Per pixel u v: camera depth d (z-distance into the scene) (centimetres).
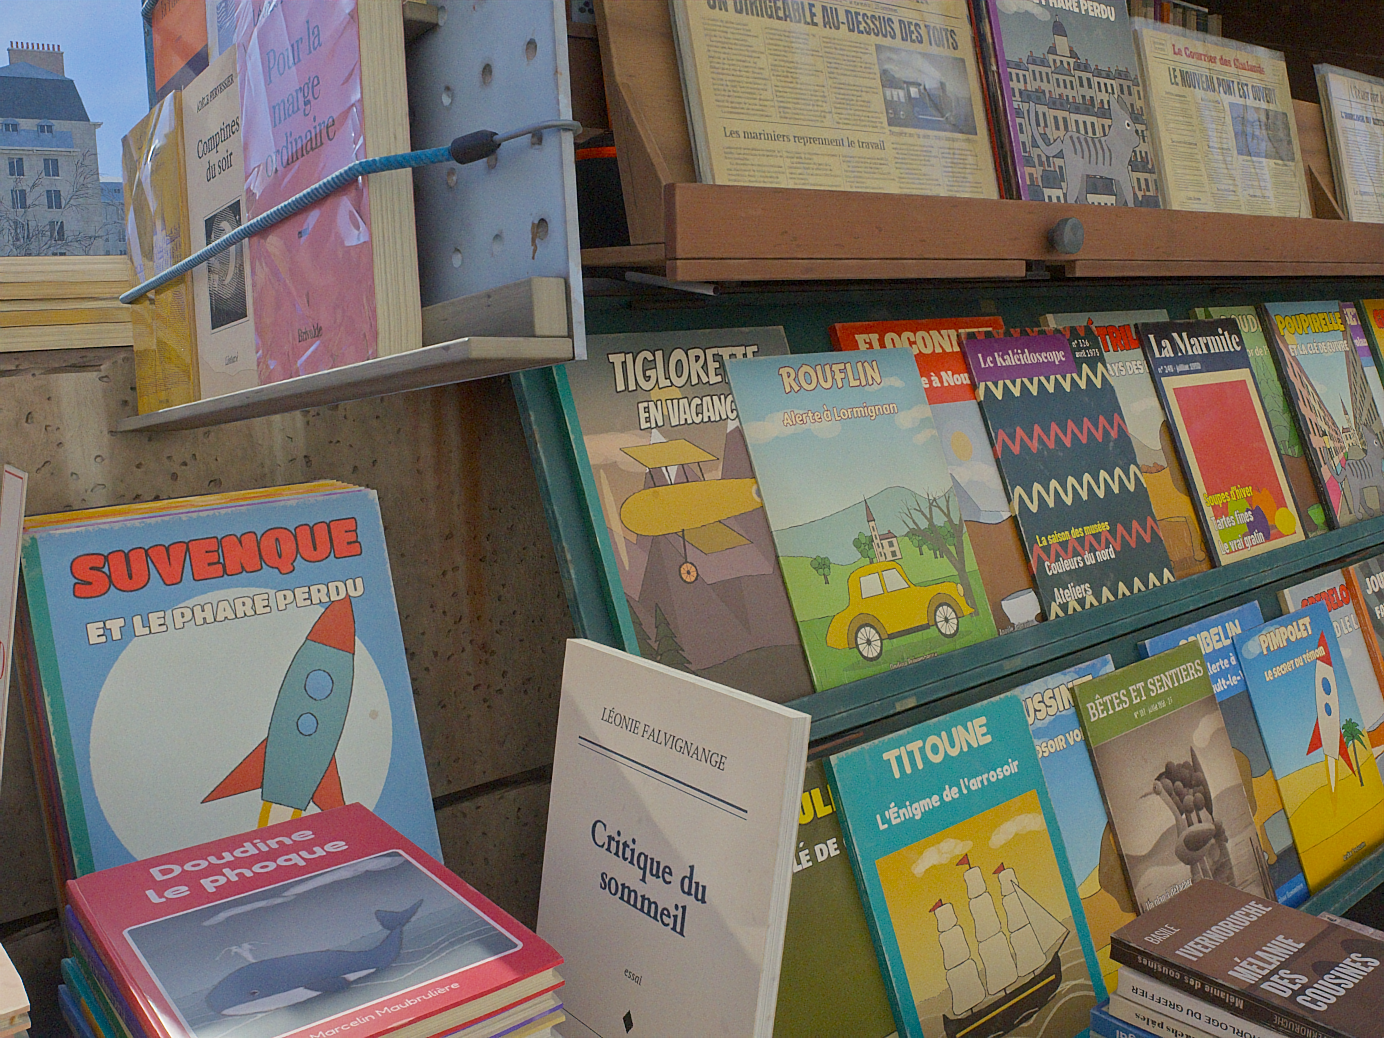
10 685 77.1
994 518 106.8
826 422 97.4
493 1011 43.6
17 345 79.3
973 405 109.2
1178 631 118.8
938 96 93.4
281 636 77.4
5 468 71.5
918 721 96.4
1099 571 112.7
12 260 82.7
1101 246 101.8
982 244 92.0
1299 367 146.8
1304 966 68.9
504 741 101.4
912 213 86.7
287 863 53.6
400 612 94.2
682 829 57.4
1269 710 124.2
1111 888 103.3
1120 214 103.1
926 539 100.6
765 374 94.8
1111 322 126.2
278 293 57.2
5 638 68.8
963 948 90.5
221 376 66.5
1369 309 163.9
